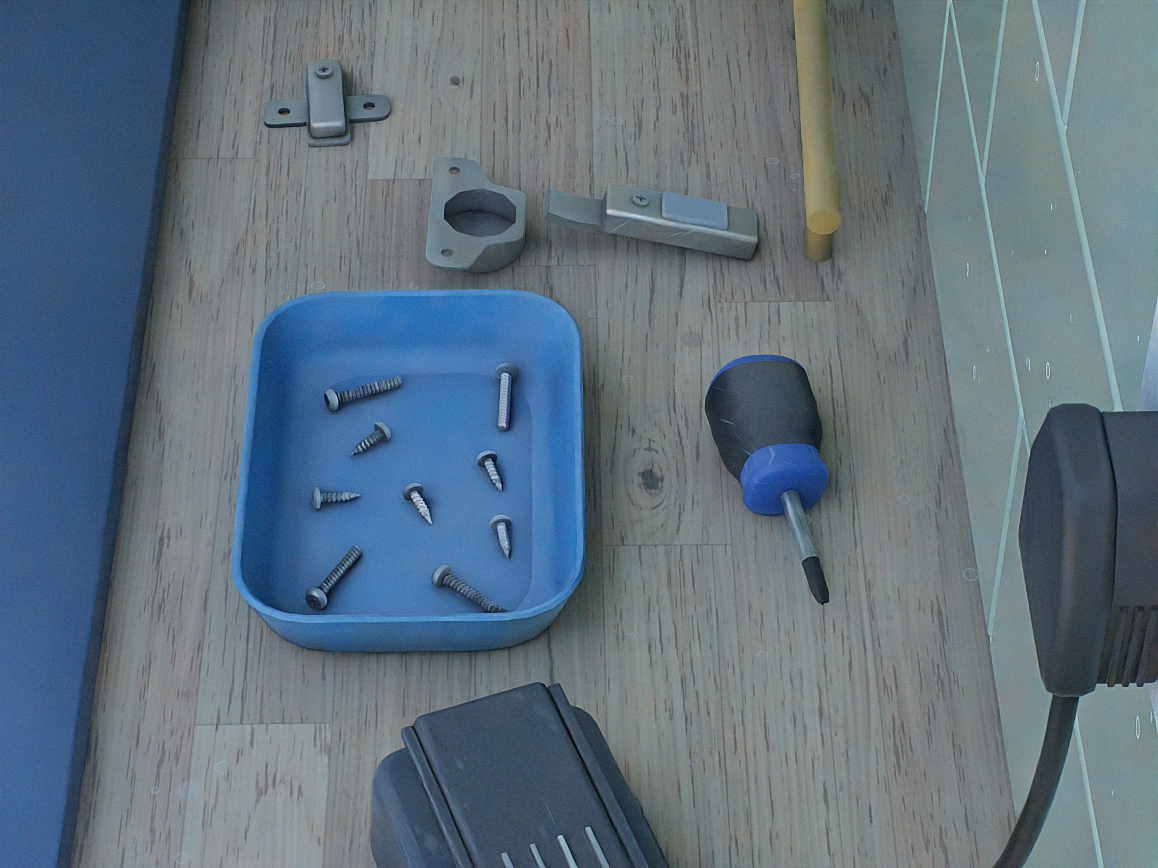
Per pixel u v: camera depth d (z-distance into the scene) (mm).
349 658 897
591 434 967
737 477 939
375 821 822
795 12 1083
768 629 905
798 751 870
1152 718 648
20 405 952
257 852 844
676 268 1026
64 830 831
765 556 927
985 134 888
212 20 1131
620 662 896
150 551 930
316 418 967
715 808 855
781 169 1065
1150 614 577
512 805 785
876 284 1020
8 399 954
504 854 771
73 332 977
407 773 814
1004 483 859
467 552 923
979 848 844
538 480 945
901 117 1086
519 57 1113
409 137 1079
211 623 908
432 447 957
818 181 1008
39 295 990
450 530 930
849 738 874
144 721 880
